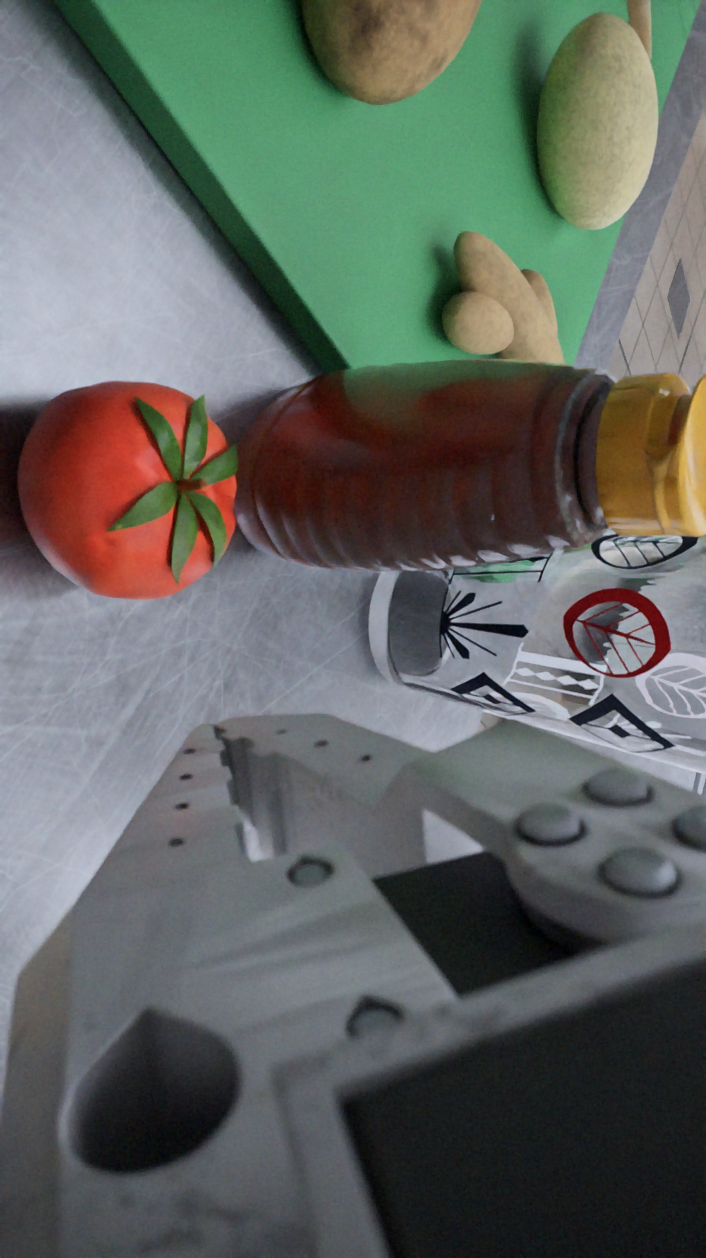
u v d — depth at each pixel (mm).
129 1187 52
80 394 201
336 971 68
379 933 72
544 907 73
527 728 99
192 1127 69
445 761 93
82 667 240
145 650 258
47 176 220
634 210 537
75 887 245
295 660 314
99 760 248
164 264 251
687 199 3169
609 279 516
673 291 3129
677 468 199
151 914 77
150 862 98
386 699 364
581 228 417
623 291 535
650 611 266
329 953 70
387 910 75
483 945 75
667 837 76
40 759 232
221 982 68
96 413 197
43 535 202
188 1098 68
